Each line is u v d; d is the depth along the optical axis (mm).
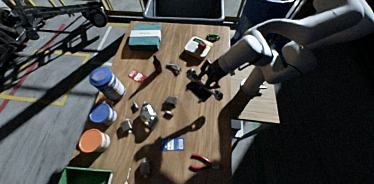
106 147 726
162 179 664
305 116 1620
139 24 1071
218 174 664
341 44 2067
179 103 833
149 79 915
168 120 790
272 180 1358
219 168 667
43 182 1429
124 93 862
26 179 1447
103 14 2179
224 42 1031
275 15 1510
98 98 868
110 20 2518
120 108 833
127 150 727
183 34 1084
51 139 1618
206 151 711
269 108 891
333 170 1376
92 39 2321
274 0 1444
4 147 1599
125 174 679
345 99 1692
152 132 764
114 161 706
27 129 1683
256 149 1486
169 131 763
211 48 992
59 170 1472
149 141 743
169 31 1104
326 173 1368
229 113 794
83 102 1813
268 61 486
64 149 1563
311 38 451
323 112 1633
